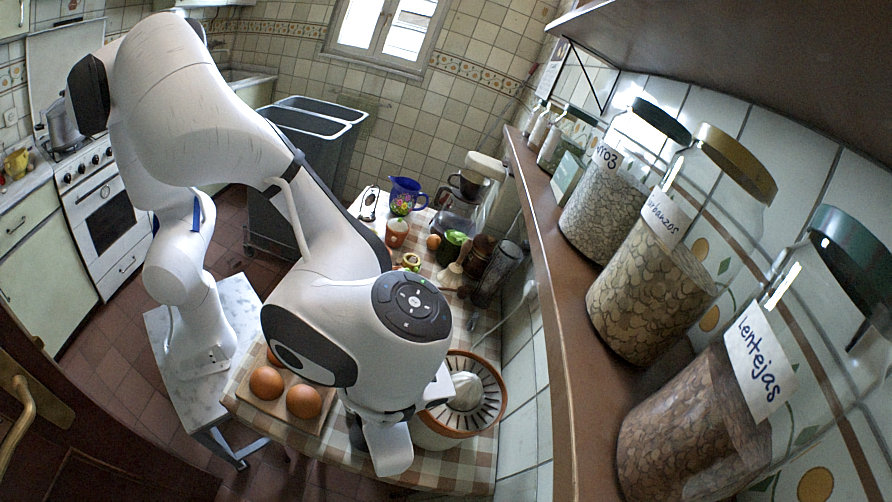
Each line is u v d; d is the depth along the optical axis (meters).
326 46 1.792
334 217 0.314
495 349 0.748
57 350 0.422
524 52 1.627
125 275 0.989
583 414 0.134
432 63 1.766
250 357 0.504
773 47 0.067
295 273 0.265
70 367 0.482
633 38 0.297
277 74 1.896
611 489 0.094
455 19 1.574
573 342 0.180
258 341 0.541
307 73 1.884
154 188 0.295
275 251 1.549
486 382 0.487
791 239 0.115
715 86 0.228
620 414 0.138
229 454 0.585
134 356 0.806
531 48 1.602
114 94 0.139
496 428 0.560
